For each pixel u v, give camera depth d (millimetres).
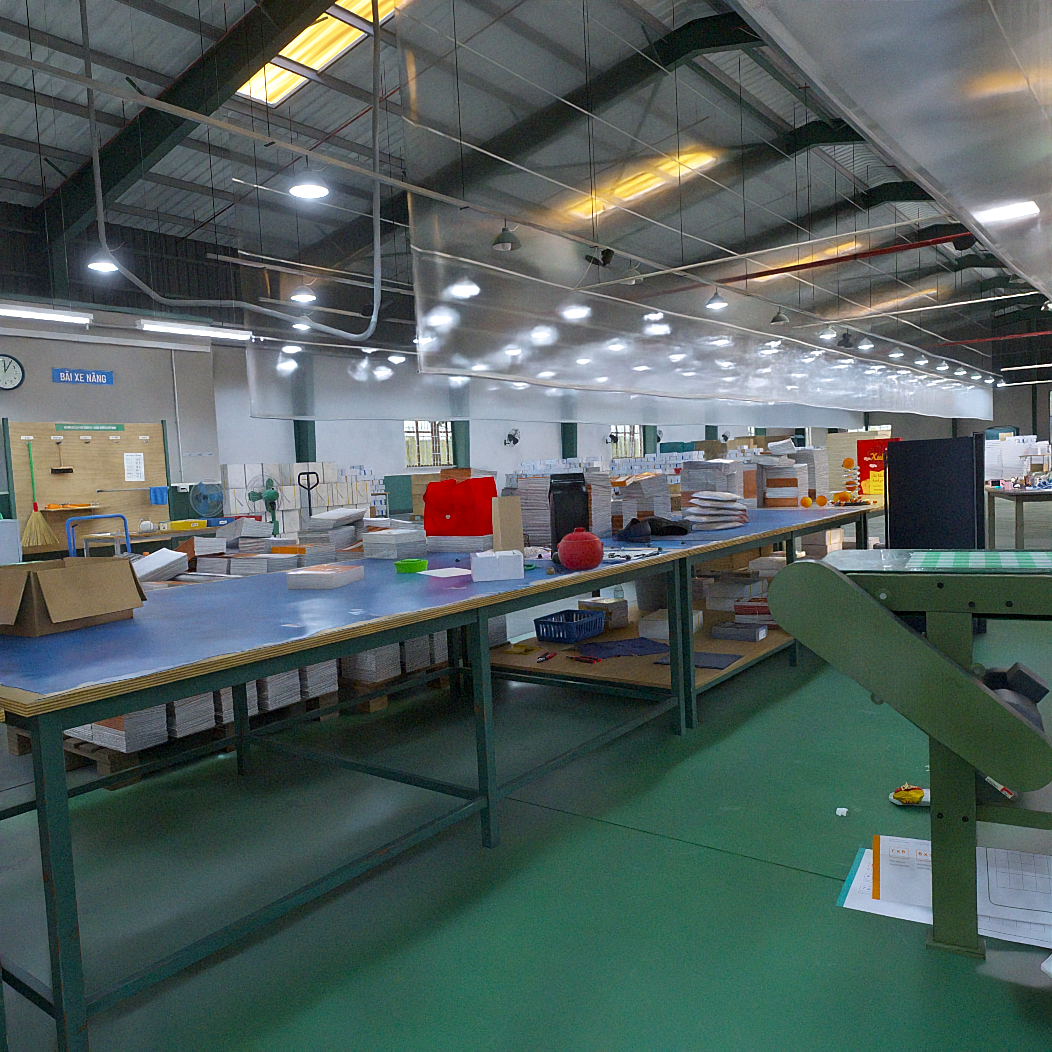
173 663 1778
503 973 1927
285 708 4268
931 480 4950
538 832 2663
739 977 1868
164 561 3695
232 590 2947
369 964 1990
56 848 1572
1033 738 1753
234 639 2016
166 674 1709
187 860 2593
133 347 9267
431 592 2644
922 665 1838
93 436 8821
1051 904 2024
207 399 9967
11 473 8193
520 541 3304
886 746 3278
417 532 3802
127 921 2246
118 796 3164
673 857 2449
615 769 3178
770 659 4777
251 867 2523
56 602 2198
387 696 4399
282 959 2030
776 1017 1729
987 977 1825
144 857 2630
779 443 6521
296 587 2889
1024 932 1983
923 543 4994
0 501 8227
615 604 4972
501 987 1876
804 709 3807
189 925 2209
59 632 2247
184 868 2540
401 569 3200
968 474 4870
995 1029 1662
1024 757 1764
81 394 8830
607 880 2333
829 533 7740
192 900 2341
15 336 8333
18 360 8316
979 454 4839
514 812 2828
